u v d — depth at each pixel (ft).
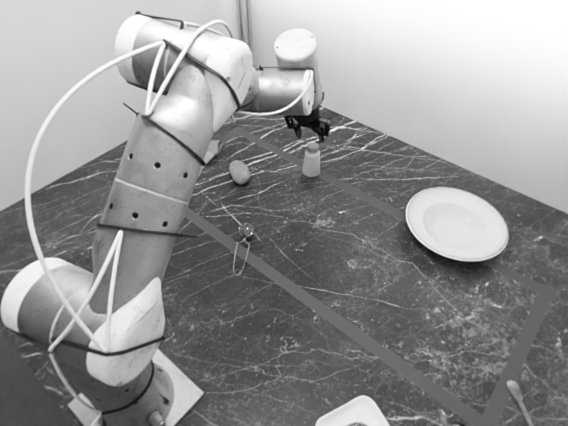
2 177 3.943
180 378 2.911
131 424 2.565
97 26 3.962
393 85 4.543
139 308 1.733
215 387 2.907
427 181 4.407
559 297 3.420
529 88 3.661
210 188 4.321
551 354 3.078
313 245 3.797
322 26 4.704
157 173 1.707
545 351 3.094
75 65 3.978
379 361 3.041
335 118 5.221
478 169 4.450
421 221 3.829
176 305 3.360
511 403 2.834
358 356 3.067
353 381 2.939
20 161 4.006
